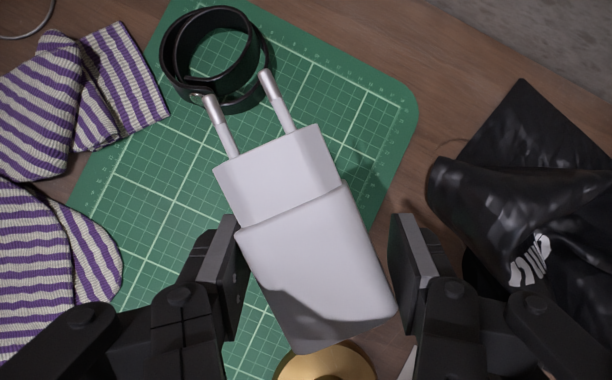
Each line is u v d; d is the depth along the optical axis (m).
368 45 0.312
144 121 0.282
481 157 0.322
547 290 0.249
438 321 0.082
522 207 0.220
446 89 0.321
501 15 0.305
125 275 0.282
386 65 0.314
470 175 0.231
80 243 0.274
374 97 0.310
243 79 0.267
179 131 0.289
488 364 0.092
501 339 0.087
